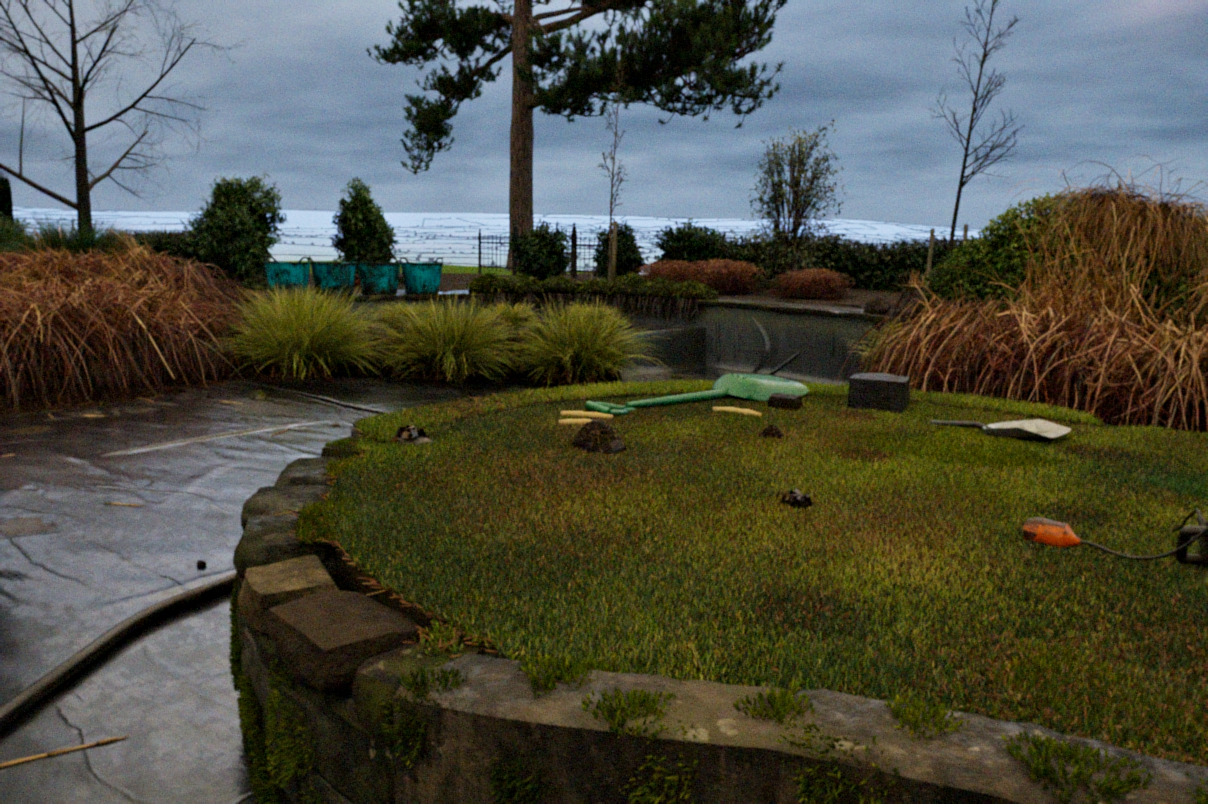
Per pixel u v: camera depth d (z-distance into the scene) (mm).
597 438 2830
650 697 1188
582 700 1178
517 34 17741
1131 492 2478
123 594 2821
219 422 5383
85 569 3021
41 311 6310
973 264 6534
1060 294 5075
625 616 1570
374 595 1762
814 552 1939
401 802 1349
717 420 3337
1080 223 6113
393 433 2966
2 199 15860
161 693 2219
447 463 2628
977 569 1836
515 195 18236
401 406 6062
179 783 1860
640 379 8653
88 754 1957
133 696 2204
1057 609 1659
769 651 1455
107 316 6495
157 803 1791
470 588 1683
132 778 1871
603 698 1191
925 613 1620
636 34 15113
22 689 2225
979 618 1602
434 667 1418
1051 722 1255
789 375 8940
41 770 1896
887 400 3571
